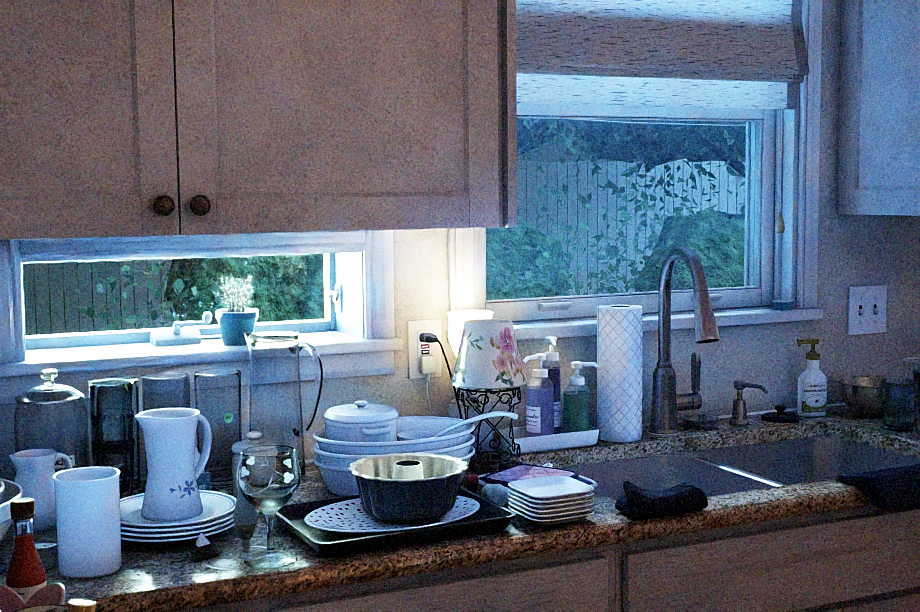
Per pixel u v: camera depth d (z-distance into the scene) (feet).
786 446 8.784
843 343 9.522
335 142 6.563
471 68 6.838
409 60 6.701
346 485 6.800
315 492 6.970
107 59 6.034
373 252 7.781
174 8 6.128
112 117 6.067
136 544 5.980
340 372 7.745
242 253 7.429
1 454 6.972
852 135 9.181
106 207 6.071
